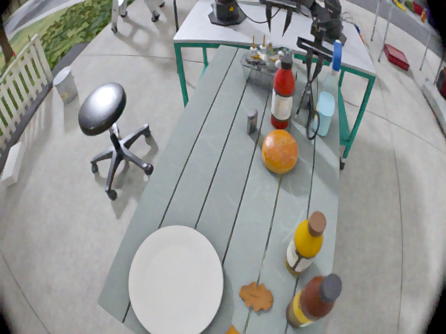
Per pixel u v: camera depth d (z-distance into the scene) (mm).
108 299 471
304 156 643
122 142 1425
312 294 309
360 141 1448
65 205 1350
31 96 2037
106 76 2092
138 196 1356
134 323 444
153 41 2338
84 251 1179
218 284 465
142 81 1952
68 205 1349
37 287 1031
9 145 1822
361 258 1041
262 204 579
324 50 672
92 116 1101
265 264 502
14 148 1608
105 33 2723
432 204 1097
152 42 2328
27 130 1869
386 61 2031
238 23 1068
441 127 1433
